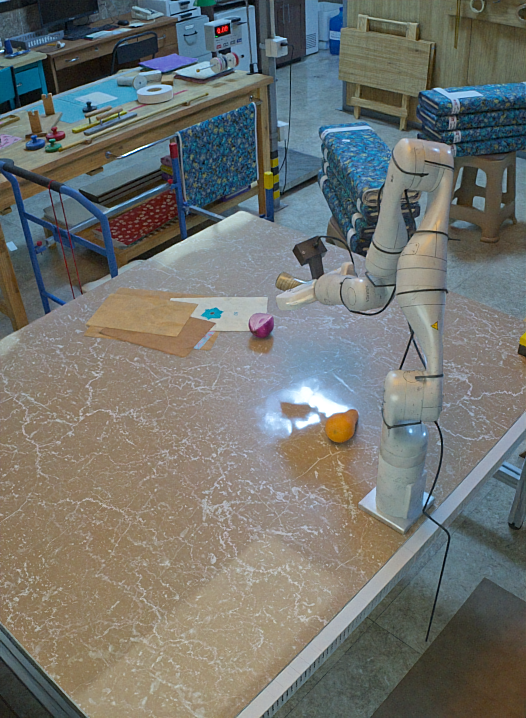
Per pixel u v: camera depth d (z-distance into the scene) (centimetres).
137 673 125.4
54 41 495.6
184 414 176.6
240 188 394.0
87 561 144.6
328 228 314.2
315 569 140.3
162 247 396.0
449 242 384.4
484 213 375.8
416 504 146.6
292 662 125.8
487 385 178.6
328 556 142.5
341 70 522.1
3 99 428.8
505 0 412.3
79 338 203.6
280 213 419.3
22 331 208.3
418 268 125.2
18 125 335.4
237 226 249.2
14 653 187.3
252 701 120.6
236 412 176.1
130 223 370.1
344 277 157.3
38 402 183.3
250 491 156.6
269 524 149.4
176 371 189.5
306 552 143.5
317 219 411.2
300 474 159.5
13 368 194.9
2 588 140.4
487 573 224.9
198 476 160.8
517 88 354.6
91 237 369.9
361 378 183.2
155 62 389.0
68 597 138.2
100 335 203.8
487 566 227.0
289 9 623.6
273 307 209.6
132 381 187.5
